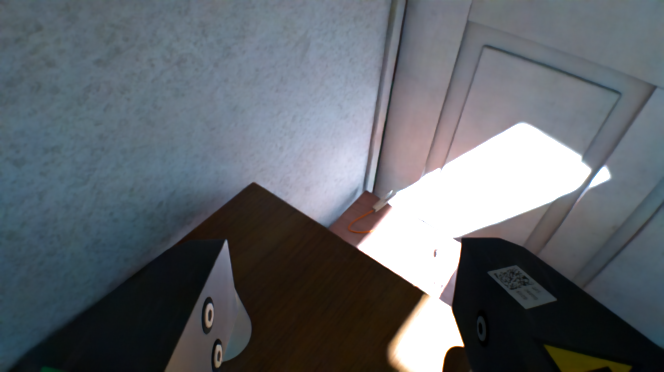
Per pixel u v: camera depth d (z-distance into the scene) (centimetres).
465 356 37.6
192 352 8.1
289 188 65.8
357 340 38.3
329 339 38.3
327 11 50.8
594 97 59.6
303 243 45.7
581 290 8.4
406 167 89.9
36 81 26.5
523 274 9.0
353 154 80.9
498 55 64.0
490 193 82.6
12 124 26.4
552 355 6.8
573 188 72.1
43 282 34.8
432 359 37.3
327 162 72.8
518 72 63.9
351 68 63.2
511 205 81.5
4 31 23.2
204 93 40.7
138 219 41.5
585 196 70.3
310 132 62.6
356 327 39.2
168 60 35.1
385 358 37.2
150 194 41.3
